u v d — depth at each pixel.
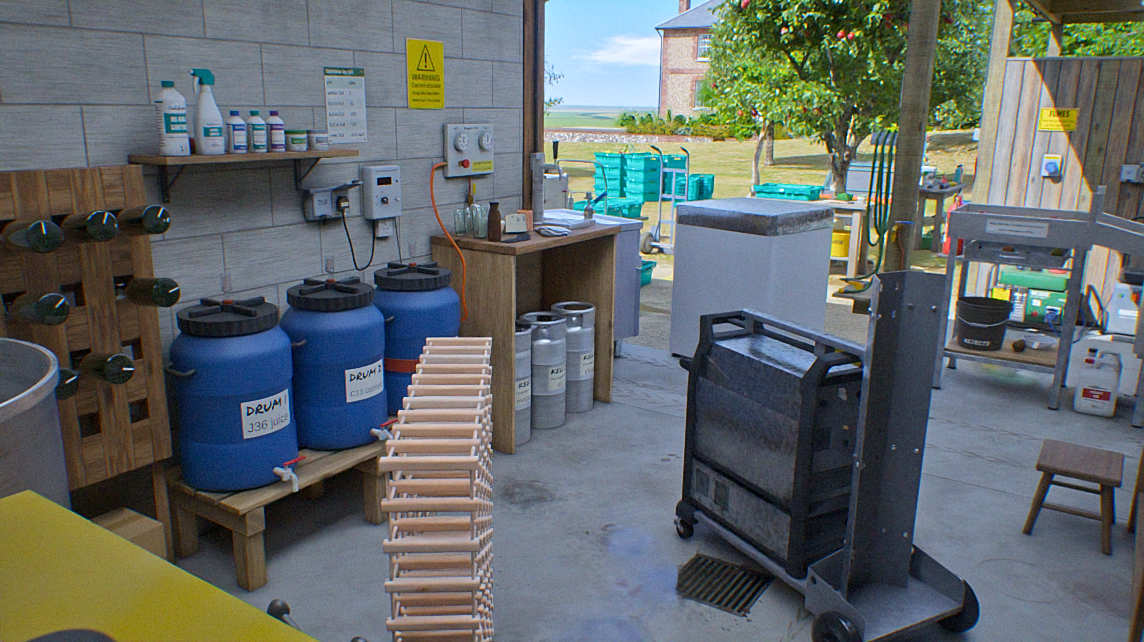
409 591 1.670
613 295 4.625
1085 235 4.532
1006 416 4.682
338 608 2.810
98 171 2.519
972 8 16.816
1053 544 3.306
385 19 3.637
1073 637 2.723
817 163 24.660
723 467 3.058
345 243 3.639
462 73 4.084
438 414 1.852
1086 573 3.102
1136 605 2.226
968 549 3.257
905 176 4.667
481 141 4.197
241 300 2.966
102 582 0.174
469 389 2.020
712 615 2.807
